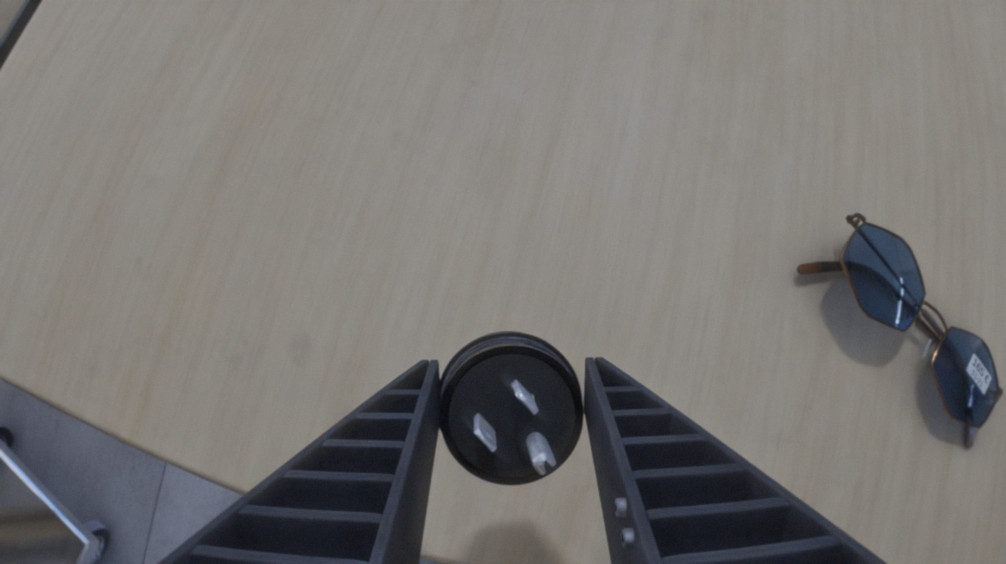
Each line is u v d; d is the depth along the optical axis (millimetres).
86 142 326
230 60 337
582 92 326
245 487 272
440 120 322
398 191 312
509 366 161
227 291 299
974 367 261
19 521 920
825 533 88
